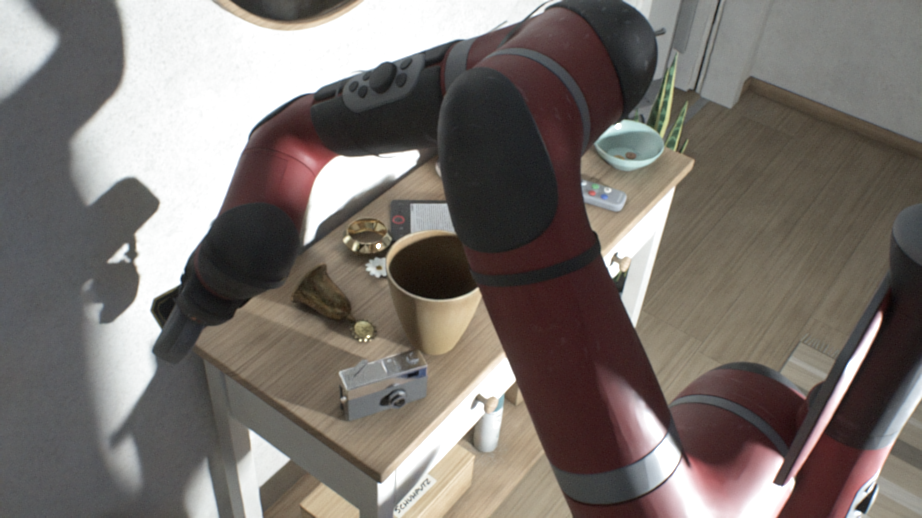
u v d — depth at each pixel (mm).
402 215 1634
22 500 1302
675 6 2940
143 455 1485
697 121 3342
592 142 694
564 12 721
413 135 875
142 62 1118
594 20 703
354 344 1421
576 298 658
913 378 747
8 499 1278
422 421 1322
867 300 2712
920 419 2394
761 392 868
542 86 641
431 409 1339
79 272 1192
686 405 870
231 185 985
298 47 1335
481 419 1912
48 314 1182
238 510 1730
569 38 685
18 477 1274
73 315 1218
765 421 844
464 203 658
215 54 1209
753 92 3498
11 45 968
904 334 720
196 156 1268
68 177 1107
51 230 1123
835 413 806
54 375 1240
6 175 1036
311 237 1588
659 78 3140
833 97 3330
